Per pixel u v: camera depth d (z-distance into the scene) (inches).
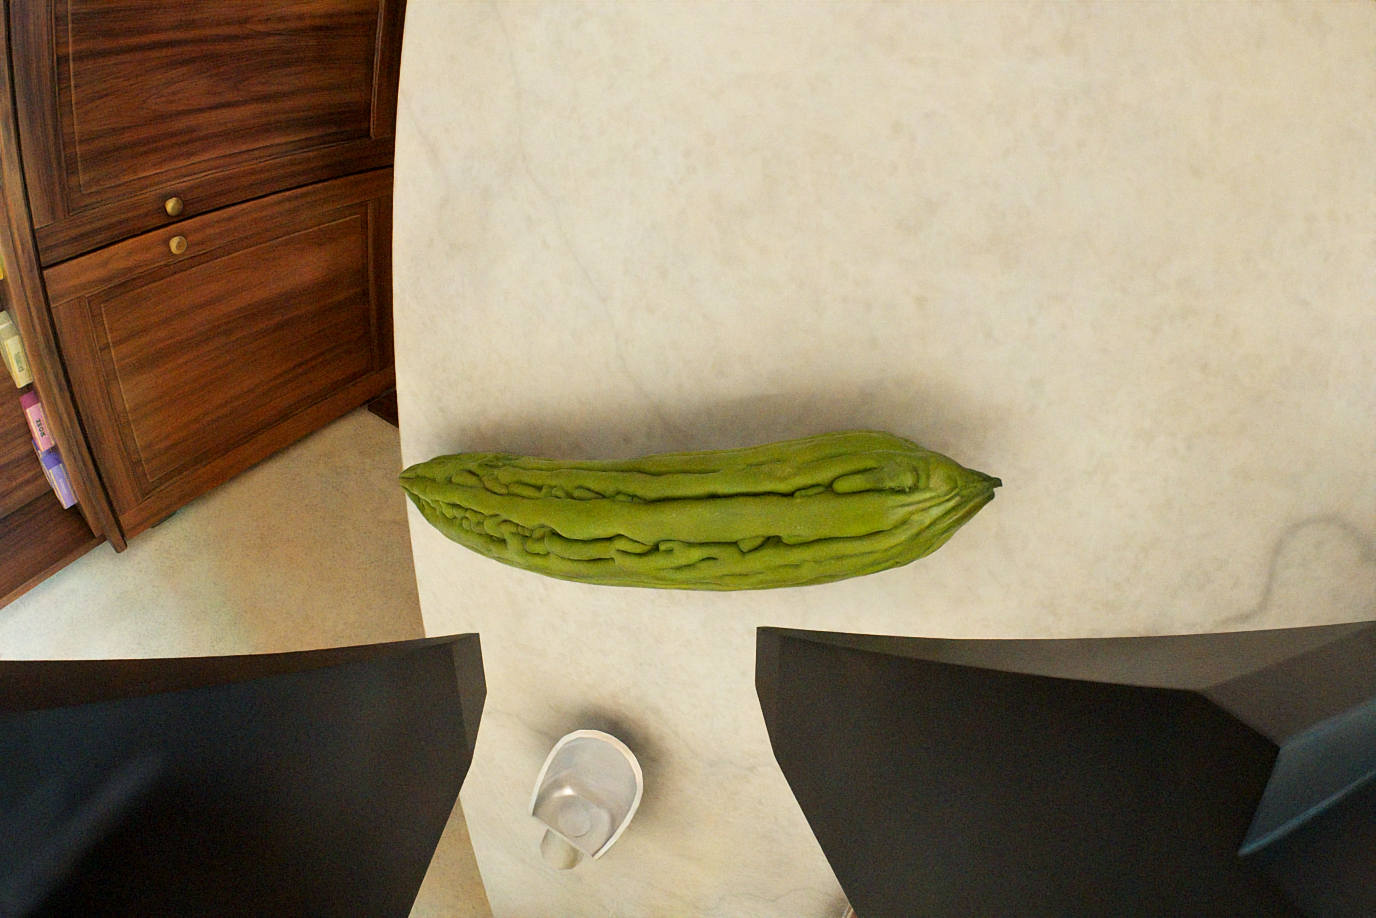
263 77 34.69
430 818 2.57
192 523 42.18
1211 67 3.54
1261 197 3.76
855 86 4.94
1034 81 4.28
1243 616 5.12
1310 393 4.10
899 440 5.51
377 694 2.26
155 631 33.77
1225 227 4.01
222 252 38.37
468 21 6.17
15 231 23.03
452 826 30.33
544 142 6.46
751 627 8.11
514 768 13.56
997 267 5.09
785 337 6.26
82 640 30.87
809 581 5.91
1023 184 4.69
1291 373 4.14
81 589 33.82
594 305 7.09
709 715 9.31
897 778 2.10
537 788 11.08
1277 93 3.35
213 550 40.81
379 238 51.79
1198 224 4.12
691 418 7.15
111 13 22.84
